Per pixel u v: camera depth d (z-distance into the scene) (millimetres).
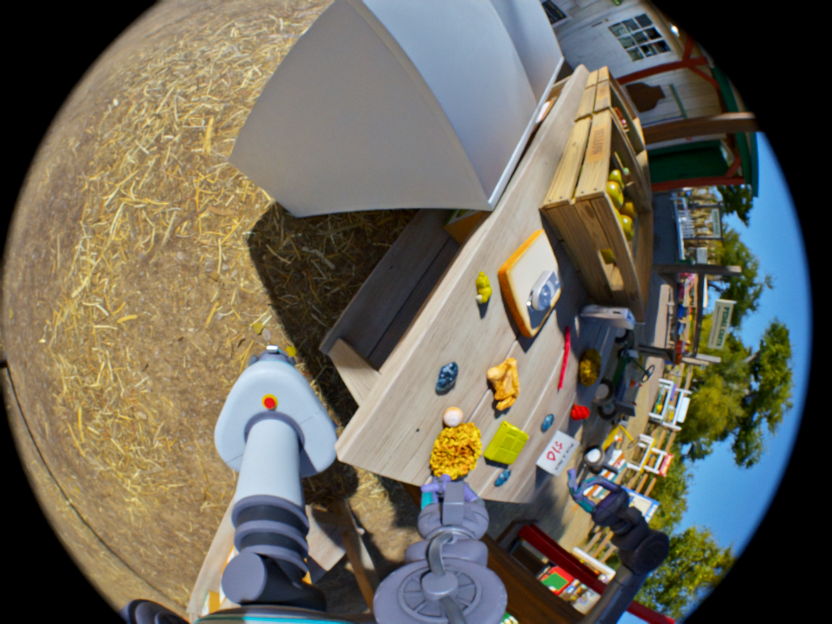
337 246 897
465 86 207
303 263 853
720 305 1078
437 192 354
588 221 302
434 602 56
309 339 892
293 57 165
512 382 337
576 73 503
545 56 344
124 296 534
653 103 1224
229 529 582
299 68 184
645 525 124
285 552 229
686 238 4284
